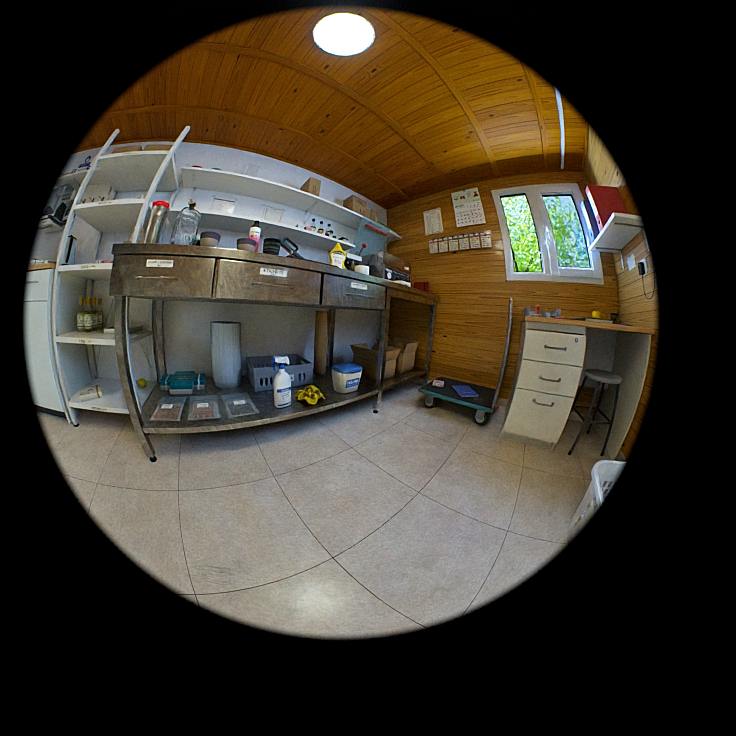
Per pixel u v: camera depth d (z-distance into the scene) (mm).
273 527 306
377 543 270
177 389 709
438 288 1618
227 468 521
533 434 504
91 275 337
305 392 976
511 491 305
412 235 1828
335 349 1758
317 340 1393
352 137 975
